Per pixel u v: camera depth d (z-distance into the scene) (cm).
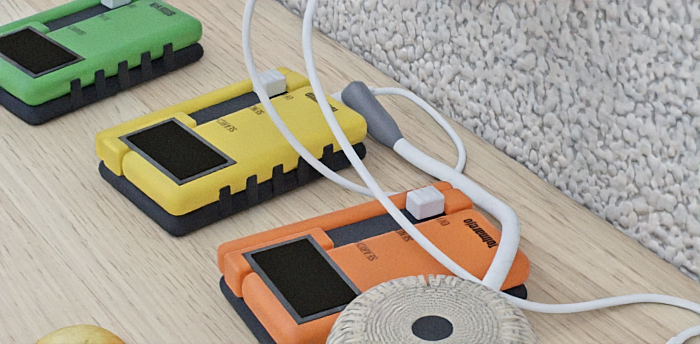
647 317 57.4
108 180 64.5
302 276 54.8
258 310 54.0
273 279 54.6
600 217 63.9
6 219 62.4
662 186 60.6
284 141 63.8
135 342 55.2
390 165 67.1
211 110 66.9
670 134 59.2
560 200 64.9
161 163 61.8
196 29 74.4
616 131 62.0
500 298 46.2
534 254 61.1
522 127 67.6
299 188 65.2
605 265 60.5
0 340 55.1
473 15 68.2
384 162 67.4
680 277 59.9
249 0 57.3
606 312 57.7
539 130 66.6
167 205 60.5
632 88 60.3
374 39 76.1
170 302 57.5
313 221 58.3
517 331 44.6
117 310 56.9
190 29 74.2
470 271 55.6
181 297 57.8
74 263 59.7
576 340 56.0
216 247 60.9
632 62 59.9
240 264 55.5
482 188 65.6
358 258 56.1
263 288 54.3
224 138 63.9
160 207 61.7
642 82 59.7
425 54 72.5
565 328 56.7
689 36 56.6
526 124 67.3
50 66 69.3
